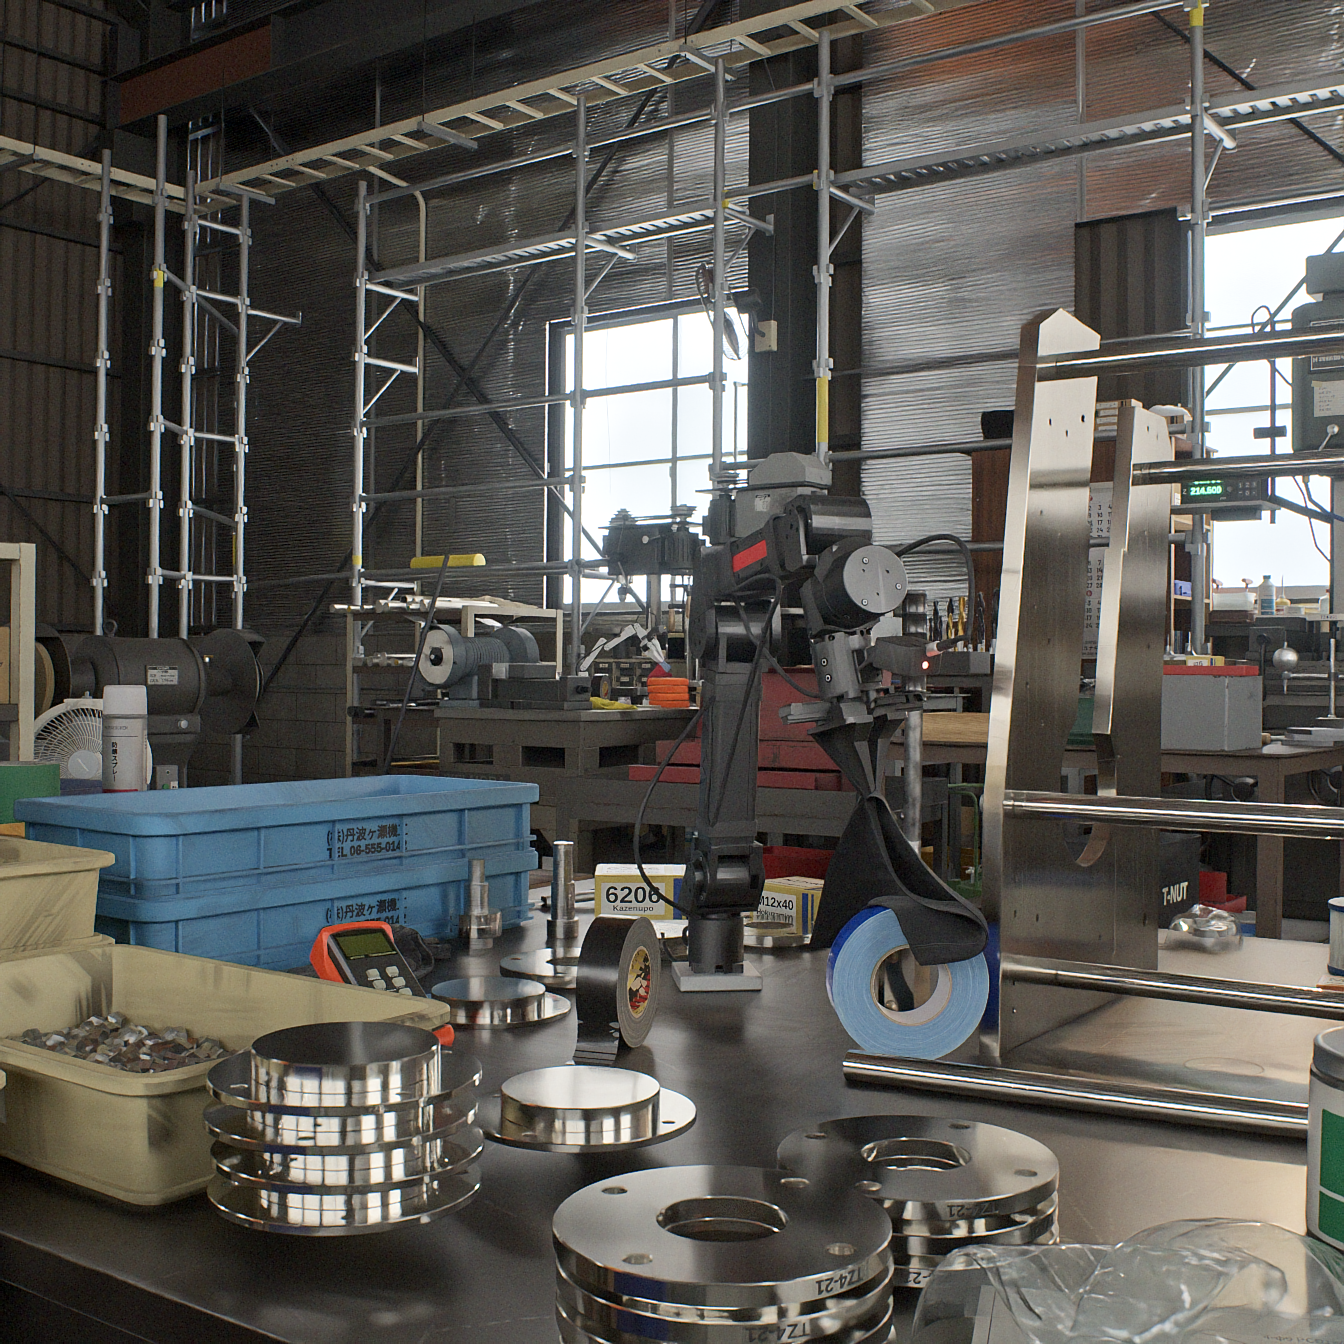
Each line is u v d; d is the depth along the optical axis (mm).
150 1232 920
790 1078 1298
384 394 10310
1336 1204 892
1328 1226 897
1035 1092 1208
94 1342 884
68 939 1395
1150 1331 728
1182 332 7045
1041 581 1442
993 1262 840
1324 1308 818
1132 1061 1357
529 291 9536
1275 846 3081
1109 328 7434
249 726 5397
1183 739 3204
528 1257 893
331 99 10651
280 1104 861
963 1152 926
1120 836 1624
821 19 8257
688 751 4367
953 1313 816
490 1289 845
